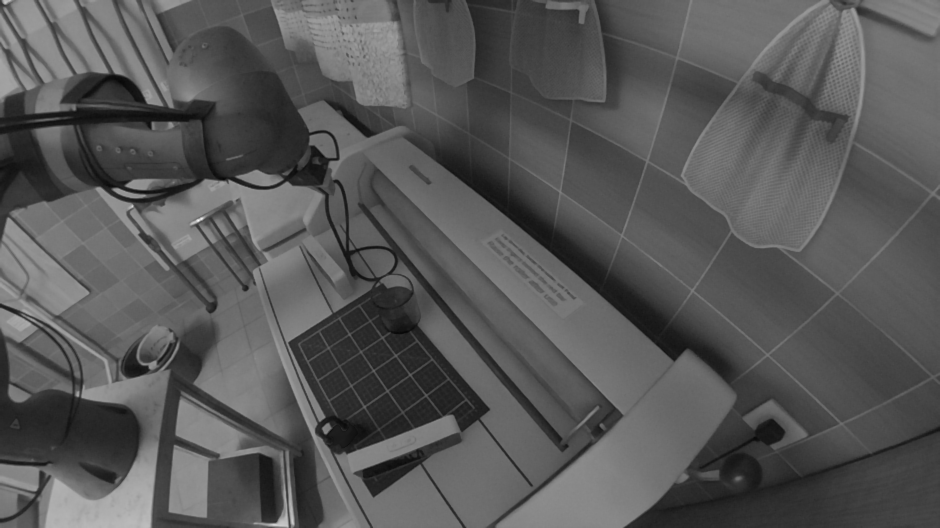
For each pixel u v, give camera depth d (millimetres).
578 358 443
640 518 938
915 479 195
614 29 374
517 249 570
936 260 183
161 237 1455
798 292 332
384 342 659
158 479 548
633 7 336
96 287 1345
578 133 530
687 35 305
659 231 491
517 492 481
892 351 244
